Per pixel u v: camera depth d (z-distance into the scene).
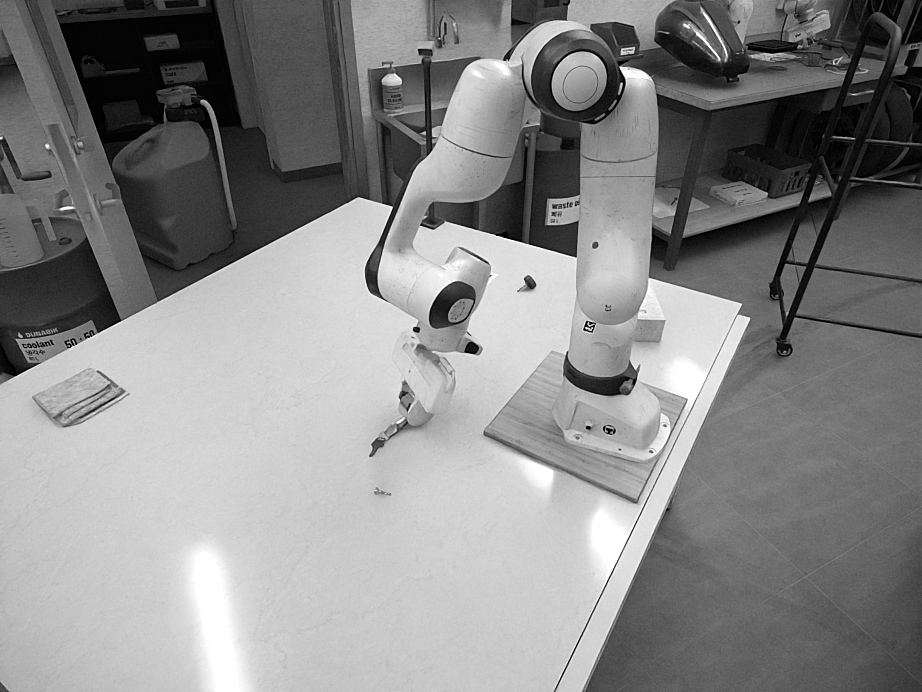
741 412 2.342
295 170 4.234
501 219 3.334
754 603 1.713
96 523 1.009
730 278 3.156
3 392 1.278
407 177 0.921
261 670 0.816
